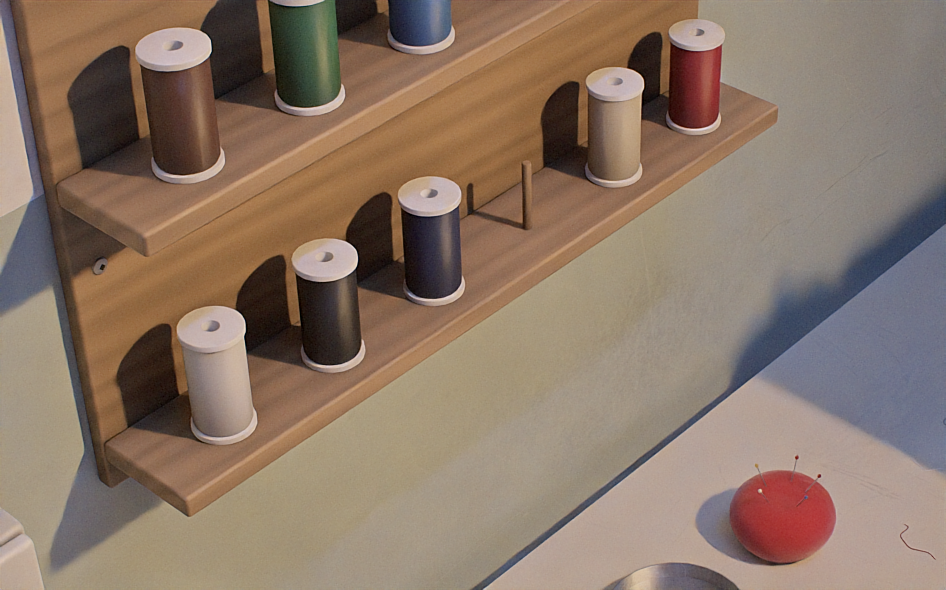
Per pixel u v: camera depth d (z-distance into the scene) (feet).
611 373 4.014
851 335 4.458
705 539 3.947
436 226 3.082
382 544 3.646
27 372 2.796
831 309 4.659
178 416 2.967
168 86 2.549
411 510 3.672
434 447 3.645
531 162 3.454
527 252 3.280
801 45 4.056
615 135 3.366
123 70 2.660
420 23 2.865
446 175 3.288
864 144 4.446
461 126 3.265
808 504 3.850
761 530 3.829
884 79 4.394
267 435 2.927
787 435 4.191
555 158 3.504
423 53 2.891
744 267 4.254
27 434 2.846
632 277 3.924
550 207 3.383
